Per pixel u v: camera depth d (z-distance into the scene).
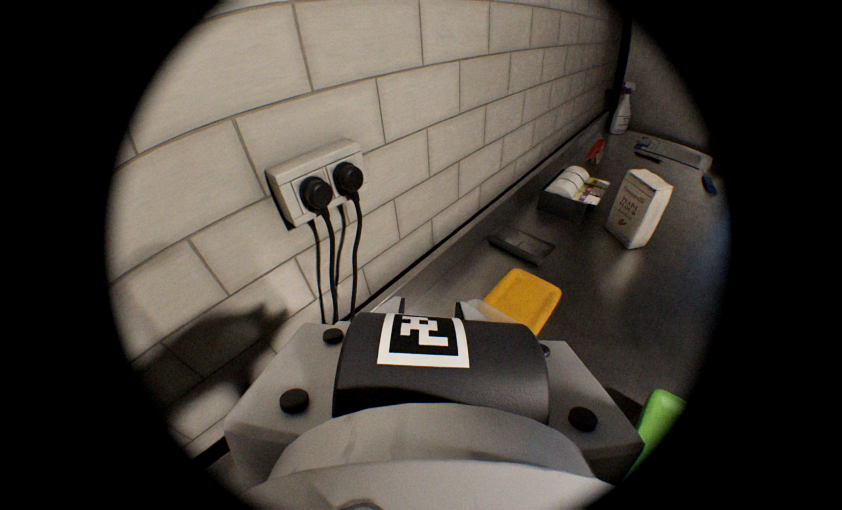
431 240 0.653
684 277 0.590
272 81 0.278
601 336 0.506
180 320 0.301
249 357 0.399
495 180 0.776
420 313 0.587
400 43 0.374
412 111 0.446
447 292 0.626
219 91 0.245
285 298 0.410
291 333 0.446
